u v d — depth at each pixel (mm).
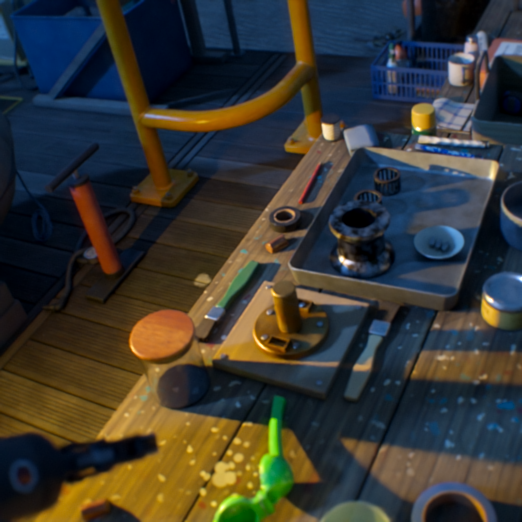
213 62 3920
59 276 2704
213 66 3895
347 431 1015
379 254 1239
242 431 1046
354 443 998
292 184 1503
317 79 2909
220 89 3669
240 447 1025
